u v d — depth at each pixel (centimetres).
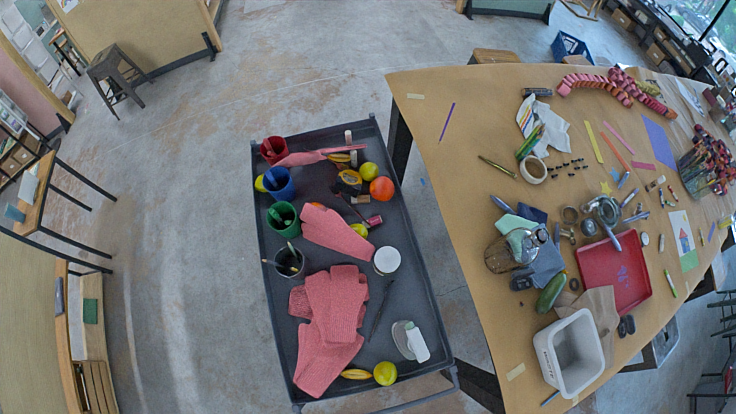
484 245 69.7
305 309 69.9
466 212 73.4
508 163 80.0
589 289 63.1
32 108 149.2
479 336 140.1
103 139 195.6
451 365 61.2
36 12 164.6
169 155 185.5
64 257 100.3
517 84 95.3
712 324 120.4
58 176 178.8
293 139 89.6
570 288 64.3
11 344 39.1
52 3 84.1
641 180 79.9
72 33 125.2
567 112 90.7
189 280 148.6
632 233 70.3
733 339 103.3
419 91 90.8
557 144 83.4
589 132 87.5
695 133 98.5
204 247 157.7
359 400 126.0
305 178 86.5
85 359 106.9
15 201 164.0
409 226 79.5
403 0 276.6
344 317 66.8
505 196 75.5
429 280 70.3
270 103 204.5
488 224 72.0
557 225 70.3
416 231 164.9
